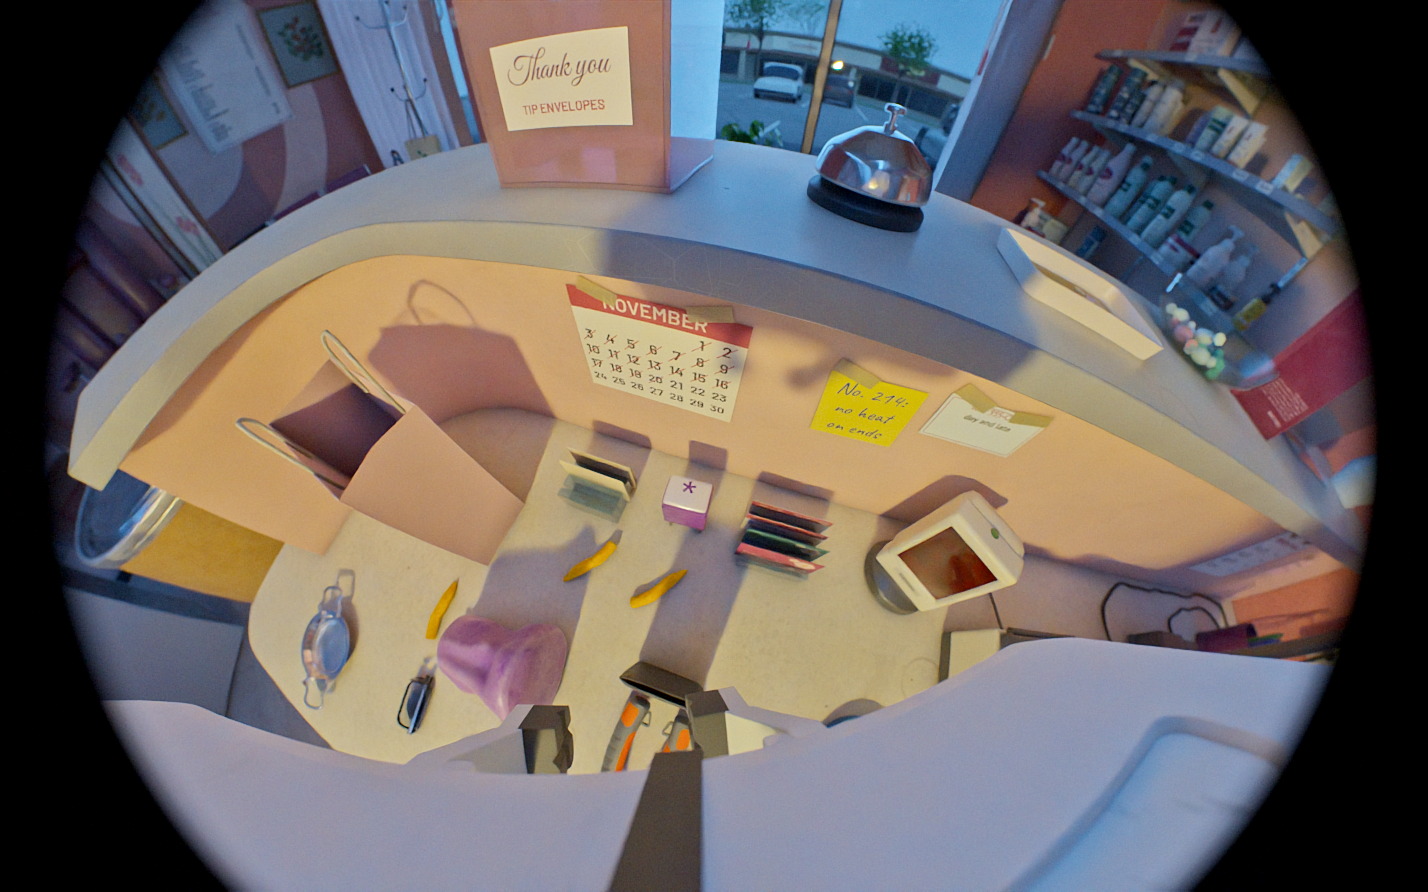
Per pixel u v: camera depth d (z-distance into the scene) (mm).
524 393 406
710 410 312
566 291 239
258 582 320
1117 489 209
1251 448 106
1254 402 125
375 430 285
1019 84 719
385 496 188
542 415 439
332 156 1372
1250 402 129
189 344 115
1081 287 178
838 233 160
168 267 660
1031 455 222
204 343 126
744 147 269
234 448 181
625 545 351
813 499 394
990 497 286
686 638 302
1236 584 230
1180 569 262
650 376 297
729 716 66
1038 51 590
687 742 230
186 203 427
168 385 103
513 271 235
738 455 369
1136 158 574
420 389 366
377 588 288
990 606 321
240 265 161
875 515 386
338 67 1050
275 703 558
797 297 148
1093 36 477
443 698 240
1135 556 278
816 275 136
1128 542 261
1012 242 167
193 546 210
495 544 329
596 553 335
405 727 209
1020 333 126
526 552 336
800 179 215
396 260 235
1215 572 231
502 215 160
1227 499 149
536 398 407
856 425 266
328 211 209
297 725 548
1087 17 438
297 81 877
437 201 184
